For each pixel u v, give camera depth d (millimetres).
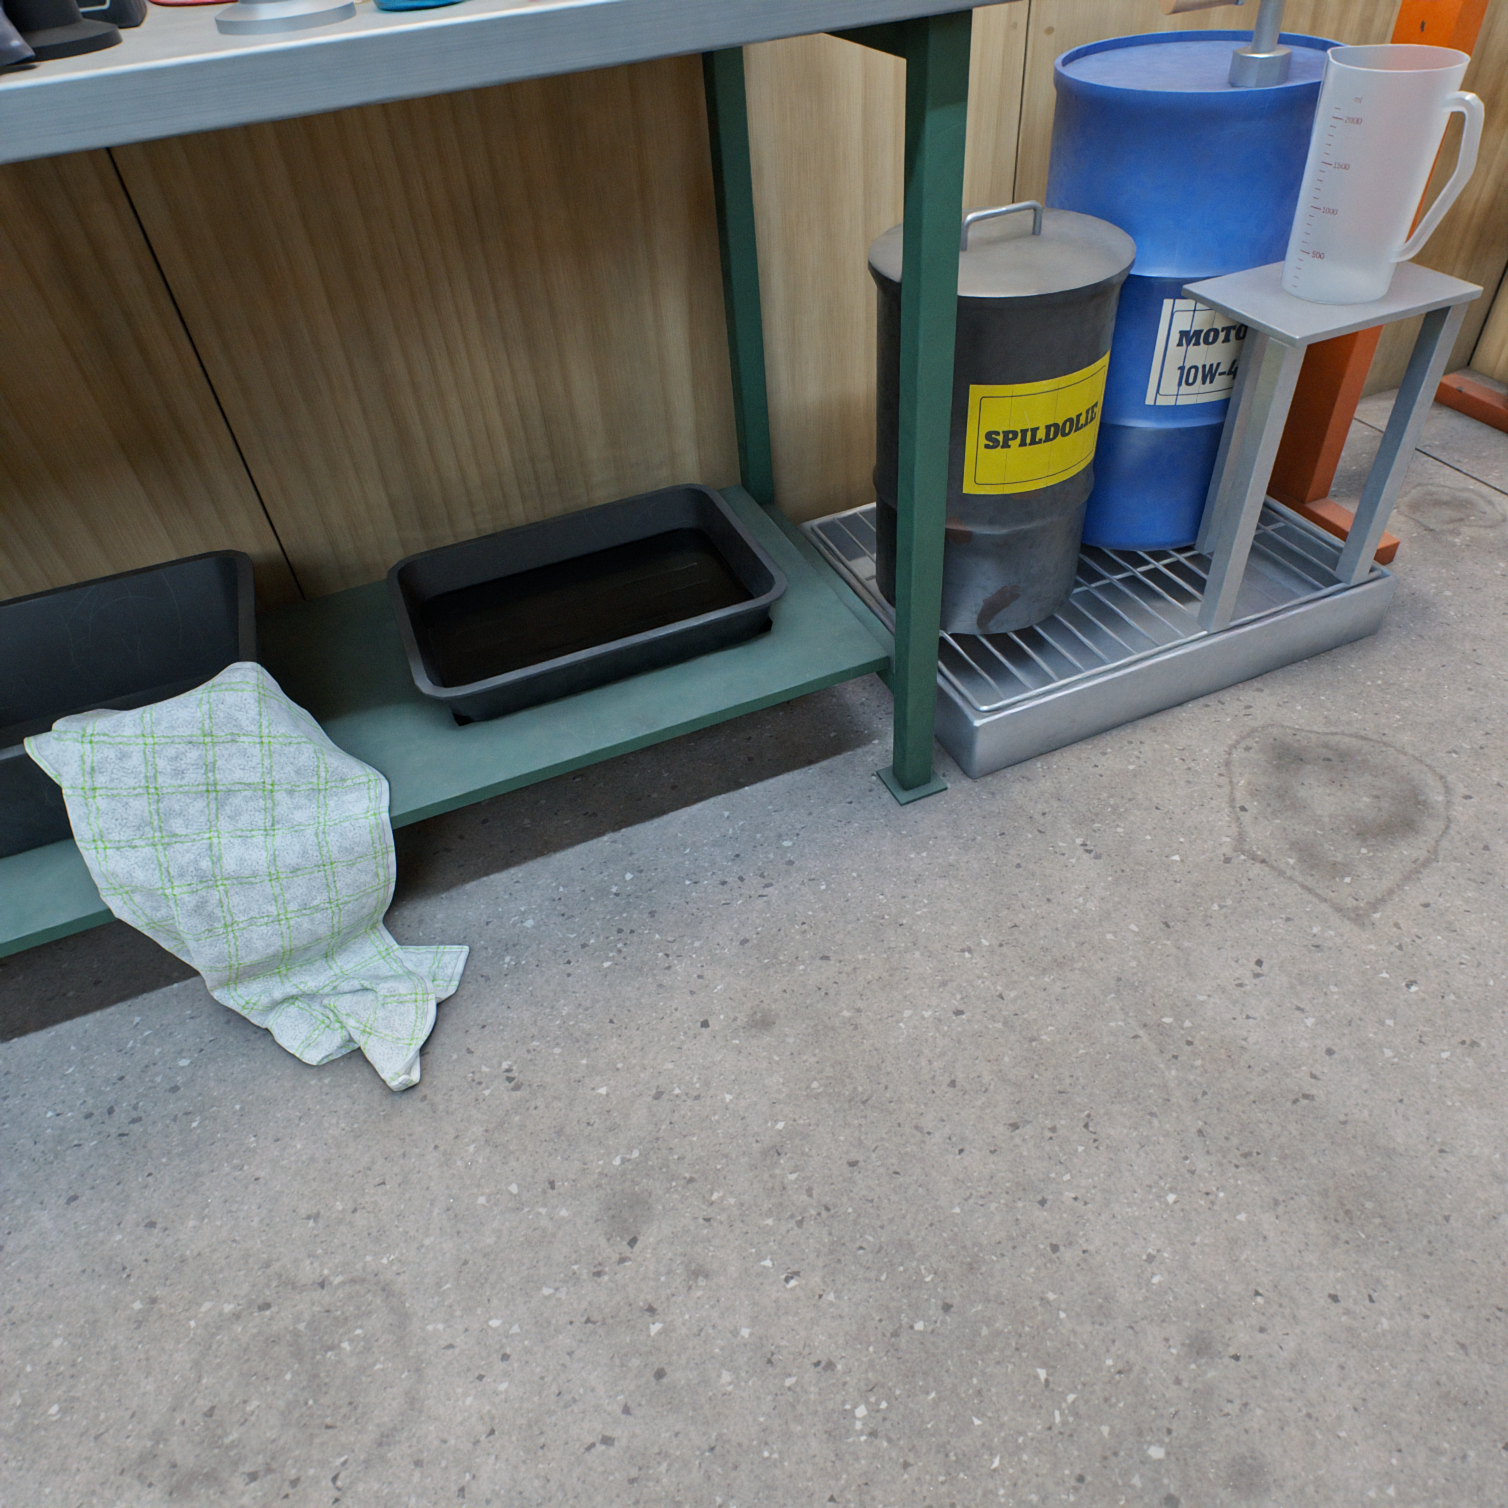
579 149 1300
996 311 1163
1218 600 1400
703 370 1539
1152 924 1221
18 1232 1042
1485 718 1432
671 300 1458
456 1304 965
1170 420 1453
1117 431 1486
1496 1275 924
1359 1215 969
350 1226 1025
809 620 1361
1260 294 1248
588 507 1601
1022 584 1416
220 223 1202
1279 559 1557
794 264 1495
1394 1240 951
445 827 1413
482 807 1437
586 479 1572
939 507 1121
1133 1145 1031
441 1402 907
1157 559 1750
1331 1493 819
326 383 1350
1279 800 1348
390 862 1188
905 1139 1051
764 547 1496
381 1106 1117
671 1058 1135
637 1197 1026
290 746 1114
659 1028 1164
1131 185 1287
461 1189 1044
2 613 1236
